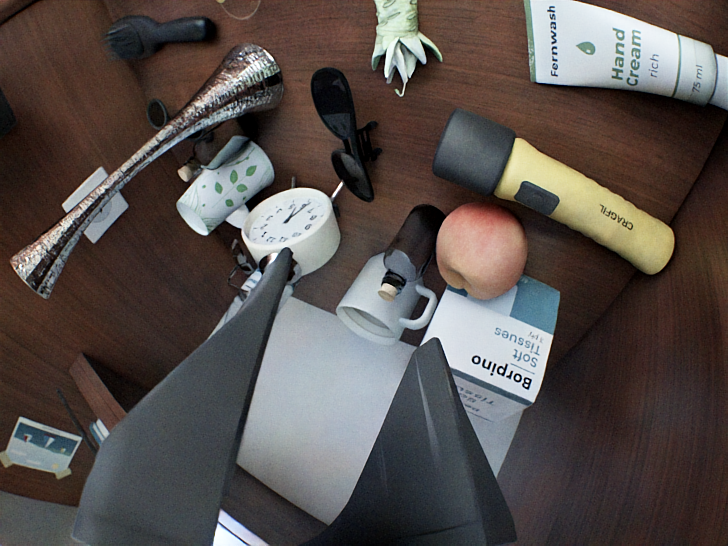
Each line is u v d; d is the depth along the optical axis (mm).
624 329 225
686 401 108
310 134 309
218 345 58
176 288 580
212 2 215
